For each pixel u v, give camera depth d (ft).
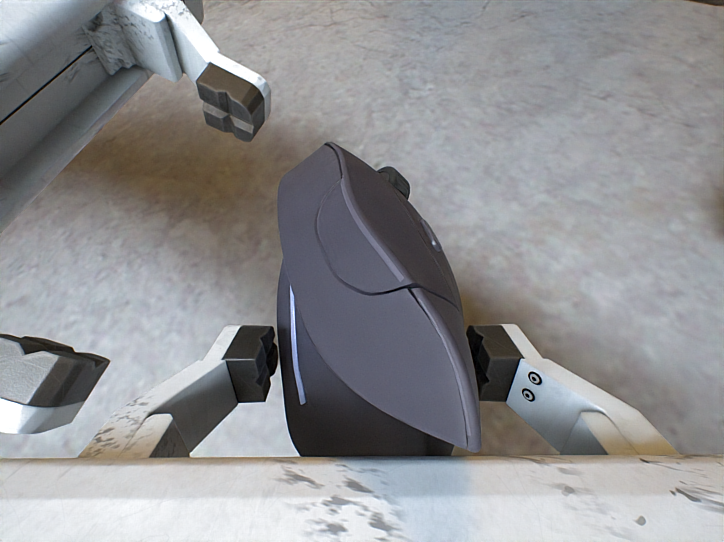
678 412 0.649
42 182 0.282
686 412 0.647
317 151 0.266
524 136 0.974
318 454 0.292
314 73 1.203
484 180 0.926
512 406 0.279
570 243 0.820
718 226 0.795
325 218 0.177
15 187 0.270
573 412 0.227
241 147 1.088
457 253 0.843
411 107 1.076
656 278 0.761
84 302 0.909
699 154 0.883
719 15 1.091
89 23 0.281
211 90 0.290
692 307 0.726
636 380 0.680
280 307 0.337
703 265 0.761
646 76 1.017
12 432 0.176
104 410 0.778
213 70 0.295
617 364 0.696
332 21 1.325
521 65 1.099
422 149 0.998
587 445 0.197
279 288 0.346
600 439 0.189
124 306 0.889
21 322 0.905
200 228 0.969
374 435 0.275
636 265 0.778
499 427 0.673
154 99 1.246
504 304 0.775
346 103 1.119
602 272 0.781
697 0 4.965
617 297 0.753
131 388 0.793
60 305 0.913
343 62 1.210
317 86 1.172
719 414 0.640
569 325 0.739
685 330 0.708
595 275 0.779
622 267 0.780
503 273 0.807
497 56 1.130
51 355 0.192
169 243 0.959
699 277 0.751
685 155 0.886
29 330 0.891
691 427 0.636
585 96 1.012
